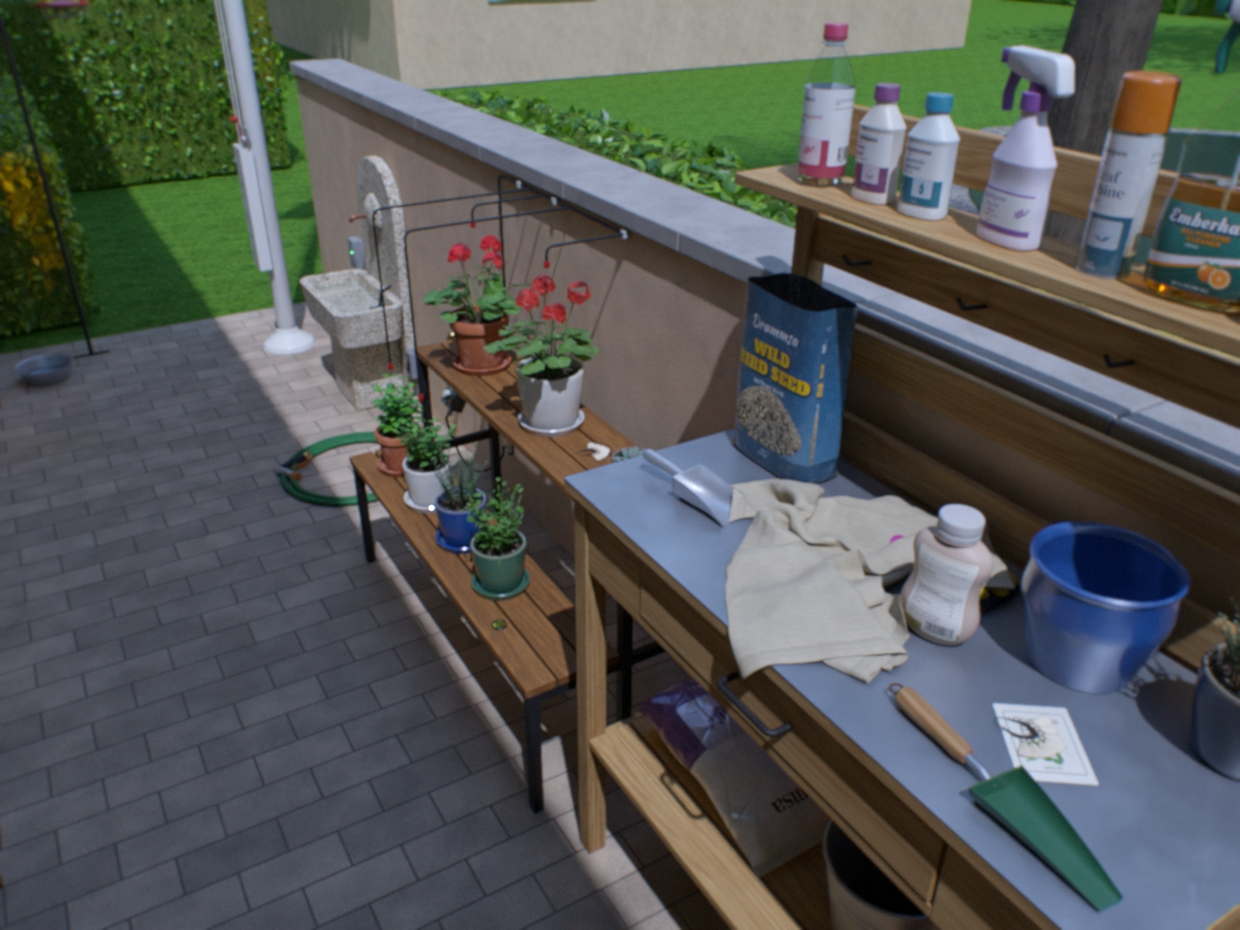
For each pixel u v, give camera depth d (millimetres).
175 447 3494
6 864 1965
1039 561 1137
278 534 3011
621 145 3499
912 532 1399
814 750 1193
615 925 1856
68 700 2374
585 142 3749
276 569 2851
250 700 2378
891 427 1624
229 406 3785
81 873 1948
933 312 1585
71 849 1998
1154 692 1164
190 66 6659
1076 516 1356
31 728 2292
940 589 1194
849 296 1649
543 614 2137
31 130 3754
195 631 2604
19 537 2987
